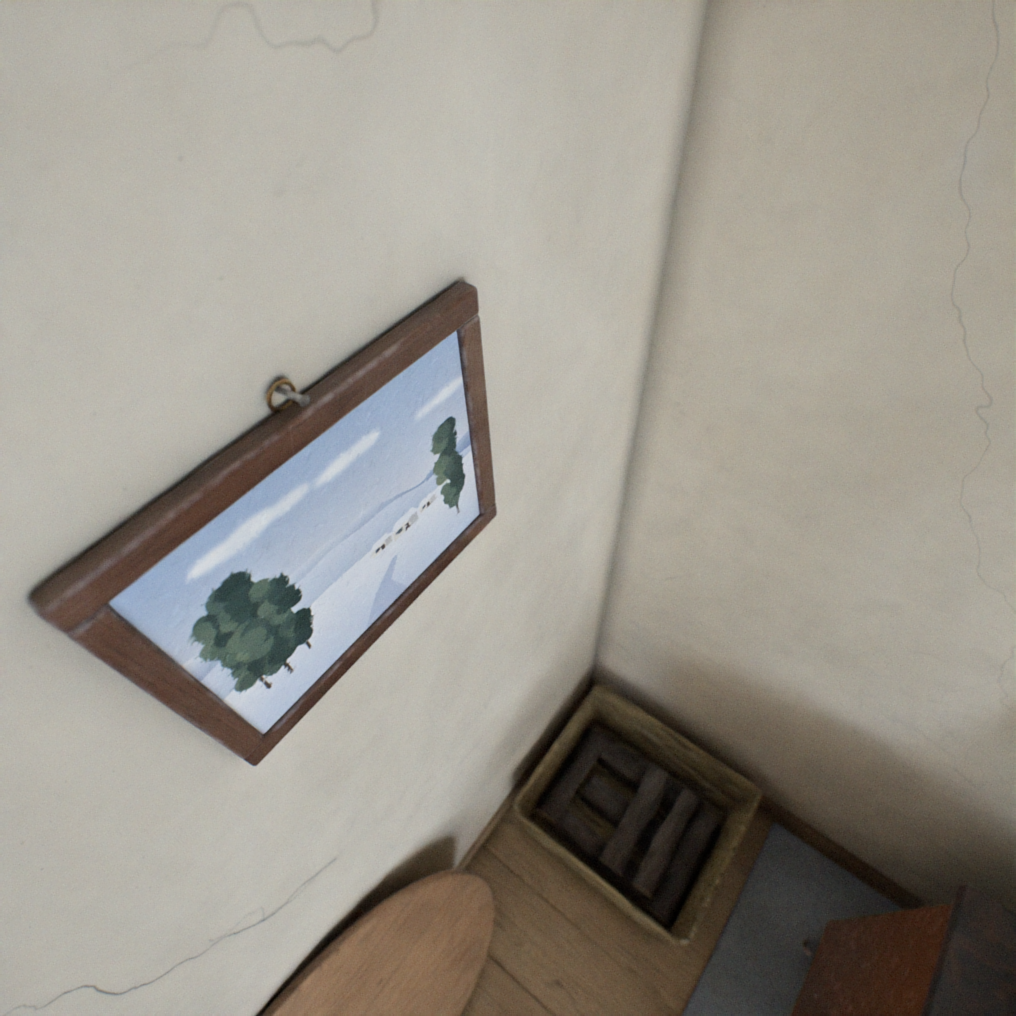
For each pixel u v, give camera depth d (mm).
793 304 696
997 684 872
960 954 875
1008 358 589
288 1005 882
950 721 988
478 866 1650
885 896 1555
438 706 871
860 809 1369
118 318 273
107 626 324
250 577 407
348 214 348
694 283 759
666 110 587
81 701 357
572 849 1659
